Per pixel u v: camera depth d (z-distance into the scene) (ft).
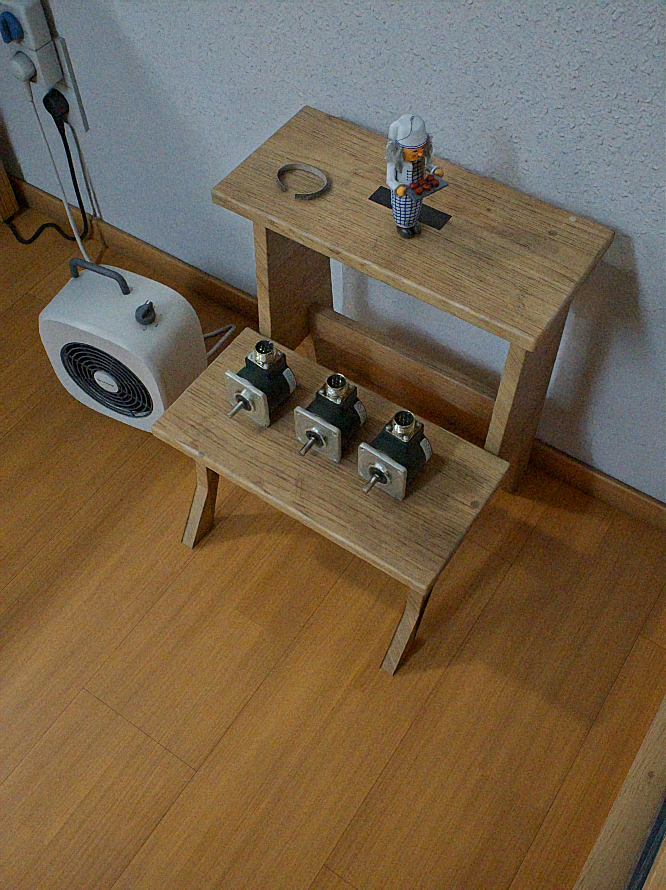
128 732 3.792
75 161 5.044
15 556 4.269
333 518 3.423
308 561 4.234
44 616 4.094
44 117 4.909
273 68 3.672
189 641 4.017
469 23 3.013
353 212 3.181
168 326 4.138
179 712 3.838
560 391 4.060
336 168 3.317
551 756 3.714
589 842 3.527
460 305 2.928
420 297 3.008
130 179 4.853
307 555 4.252
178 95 4.134
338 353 4.811
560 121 3.077
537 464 4.485
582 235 3.101
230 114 4.021
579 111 3.009
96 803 3.633
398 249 3.073
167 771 3.700
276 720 3.813
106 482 4.497
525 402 3.551
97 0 3.994
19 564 4.245
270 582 4.176
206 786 3.664
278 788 3.656
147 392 4.282
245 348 3.906
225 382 3.619
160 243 5.141
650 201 3.096
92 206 5.286
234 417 3.697
